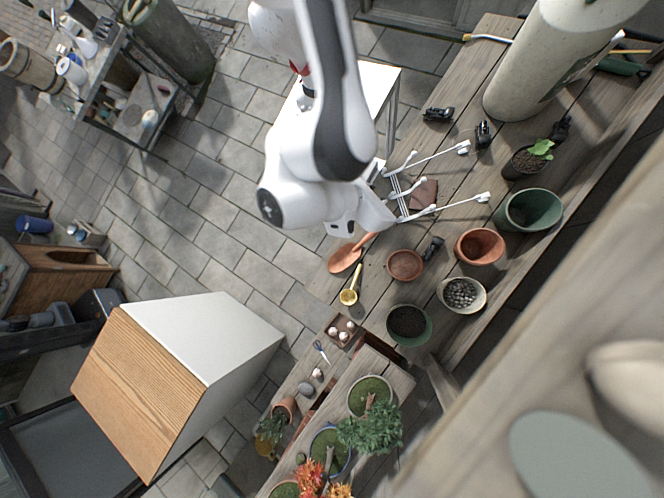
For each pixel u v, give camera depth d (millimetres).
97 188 2454
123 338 1071
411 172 697
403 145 711
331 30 190
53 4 3076
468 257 627
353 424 548
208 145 2057
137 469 976
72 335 1715
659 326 175
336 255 721
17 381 2421
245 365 1219
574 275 193
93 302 1935
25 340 1490
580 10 380
